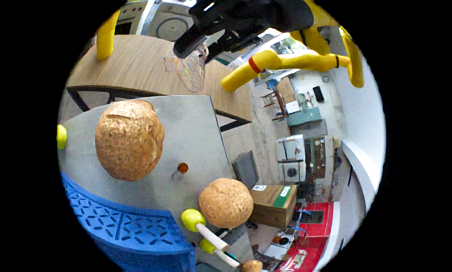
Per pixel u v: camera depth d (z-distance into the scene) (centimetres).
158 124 12.0
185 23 57.5
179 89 36.1
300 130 423.1
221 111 49.3
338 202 214.9
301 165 218.9
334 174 269.6
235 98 57.5
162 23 45.0
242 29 7.1
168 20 44.3
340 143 255.2
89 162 7.4
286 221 90.7
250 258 28.5
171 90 33.8
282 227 93.1
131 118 7.8
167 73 33.1
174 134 21.6
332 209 214.3
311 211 323.4
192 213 17.7
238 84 48.2
